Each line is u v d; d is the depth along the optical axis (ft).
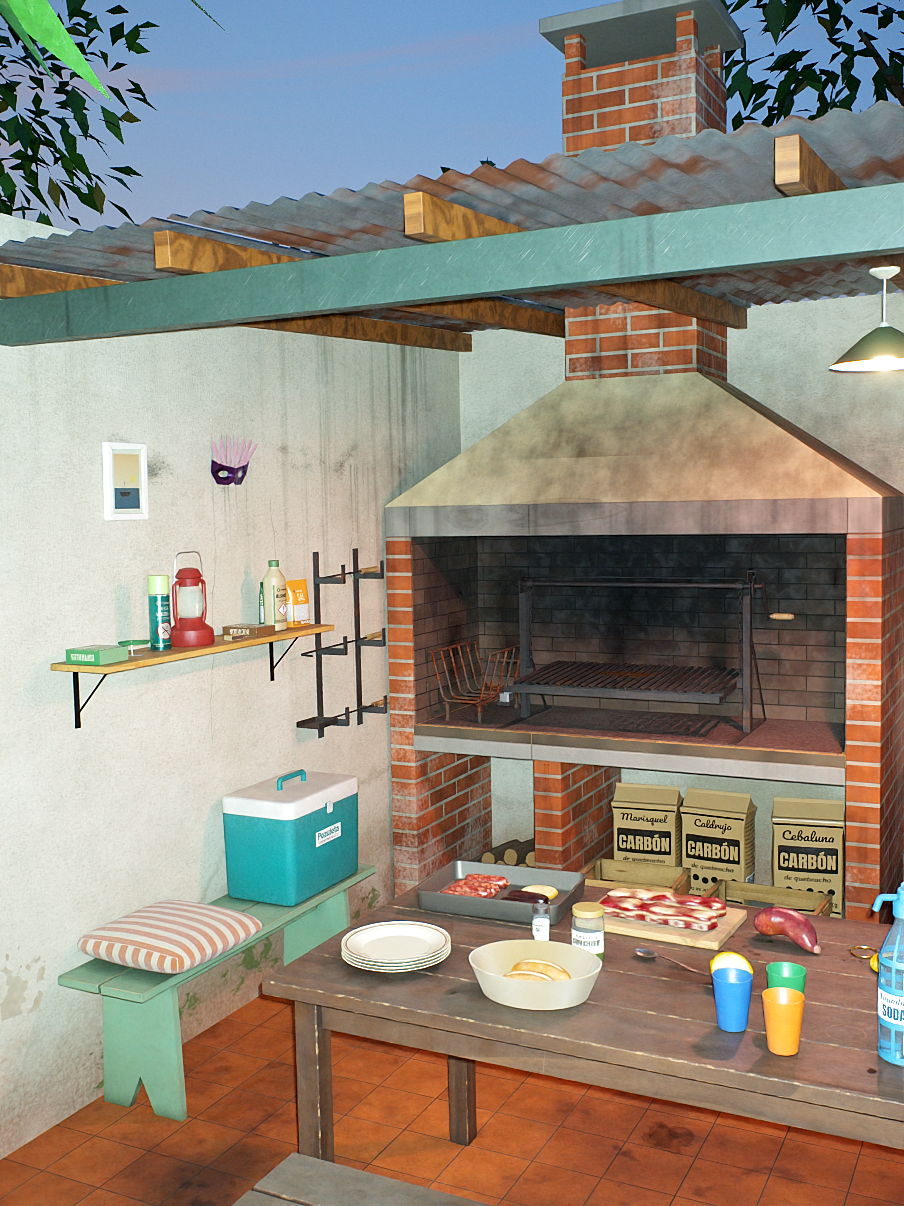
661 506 15.190
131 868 12.538
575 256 8.318
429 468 18.328
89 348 11.867
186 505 13.230
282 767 14.965
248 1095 12.141
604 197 9.015
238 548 14.084
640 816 17.441
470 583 18.577
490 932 9.588
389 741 17.367
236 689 14.096
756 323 17.049
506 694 16.446
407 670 17.033
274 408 14.682
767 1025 7.405
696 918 9.343
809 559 16.538
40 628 11.357
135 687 12.545
